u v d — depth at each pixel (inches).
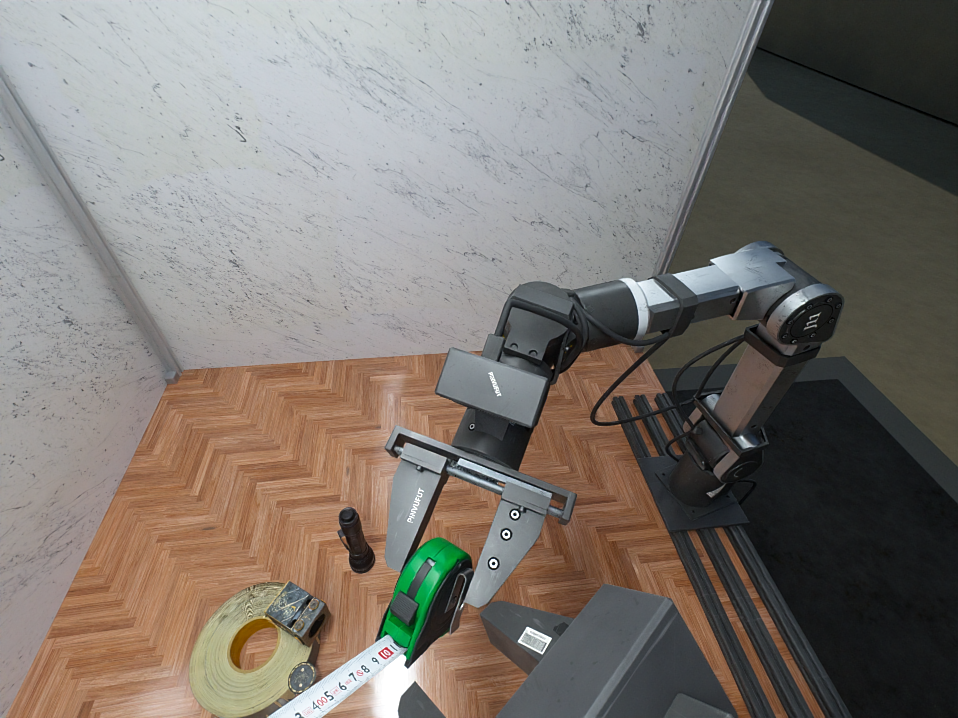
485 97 26.08
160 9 21.91
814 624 54.25
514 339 14.61
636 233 33.53
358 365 38.10
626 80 26.41
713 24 25.08
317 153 27.04
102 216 28.10
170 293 32.25
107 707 21.89
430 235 31.58
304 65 24.02
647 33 24.96
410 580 12.35
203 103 24.66
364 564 25.90
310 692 10.18
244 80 24.17
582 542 28.00
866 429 75.00
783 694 22.48
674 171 30.58
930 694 49.98
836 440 73.23
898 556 60.36
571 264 34.70
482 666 23.33
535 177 29.66
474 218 31.10
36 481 23.79
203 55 23.26
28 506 23.26
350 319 35.72
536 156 28.73
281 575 26.16
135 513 28.55
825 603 55.93
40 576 23.73
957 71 183.85
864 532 62.50
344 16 22.85
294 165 27.35
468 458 13.95
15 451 22.72
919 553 60.76
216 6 22.05
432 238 31.75
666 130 28.65
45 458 24.41
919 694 49.93
